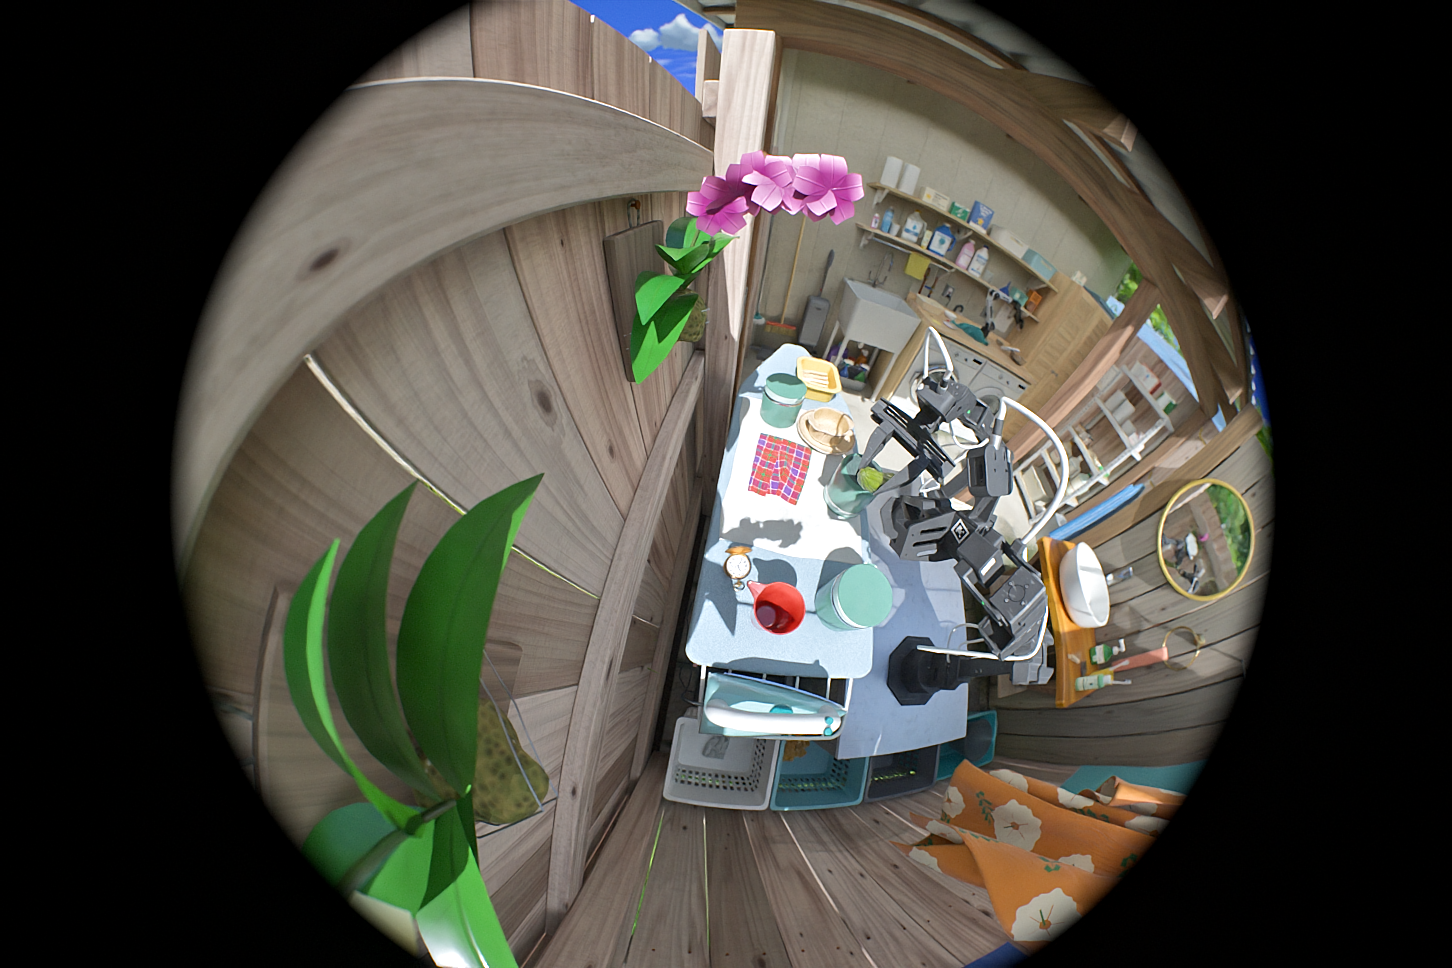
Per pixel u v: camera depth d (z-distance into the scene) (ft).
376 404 0.220
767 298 6.971
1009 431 6.928
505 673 0.527
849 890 0.712
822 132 2.802
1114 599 1.413
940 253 4.129
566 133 0.221
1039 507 5.581
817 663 1.492
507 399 0.535
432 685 0.214
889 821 1.579
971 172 2.293
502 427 0.540
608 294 0.831
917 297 5.243
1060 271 2.882
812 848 1.347
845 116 2.313
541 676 0.780
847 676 1.454
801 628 1.605
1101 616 1.416
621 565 1.405
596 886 0.562
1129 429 2.330
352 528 0.200
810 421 2.255
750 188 0.583
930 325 4.689
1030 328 4.400
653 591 2.590
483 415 0.472
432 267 0.226
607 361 0.982
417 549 0.337
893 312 4.955
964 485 1.924
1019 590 0.491
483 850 0.243
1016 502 6.033
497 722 0.332
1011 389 5.110
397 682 0.188
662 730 3.306
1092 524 2.132
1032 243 2.840
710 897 0.751
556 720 0.856
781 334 7.919
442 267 0.244
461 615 0.266
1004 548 0.597
